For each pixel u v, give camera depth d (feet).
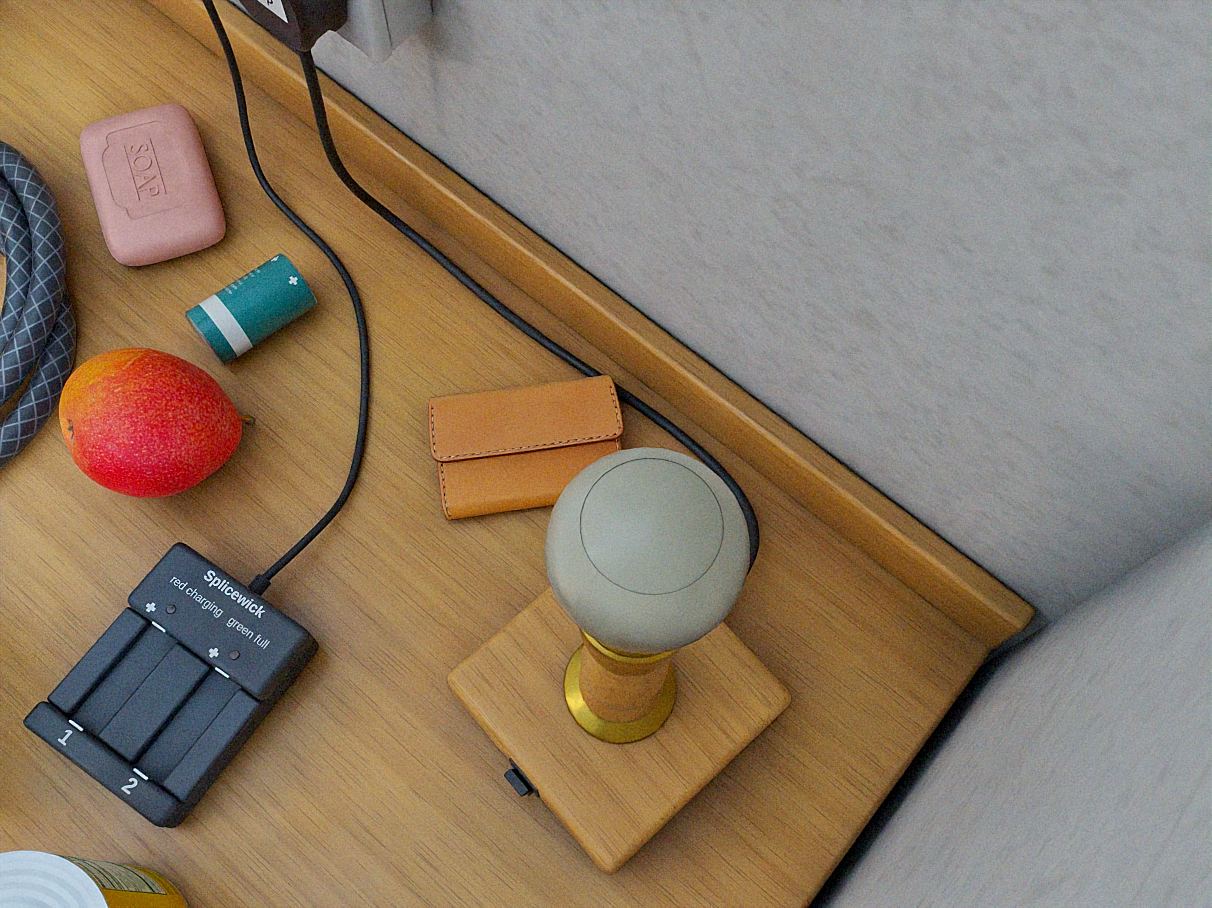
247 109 2.275
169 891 1.697
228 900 1.742
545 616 1.789
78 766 1.719
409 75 1.919
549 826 1.796
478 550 1.958
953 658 1.919
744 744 1.734
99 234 2.158
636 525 1.032
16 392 2.034
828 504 1.926
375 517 1.973
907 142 1.240
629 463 1.077
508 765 1.828
